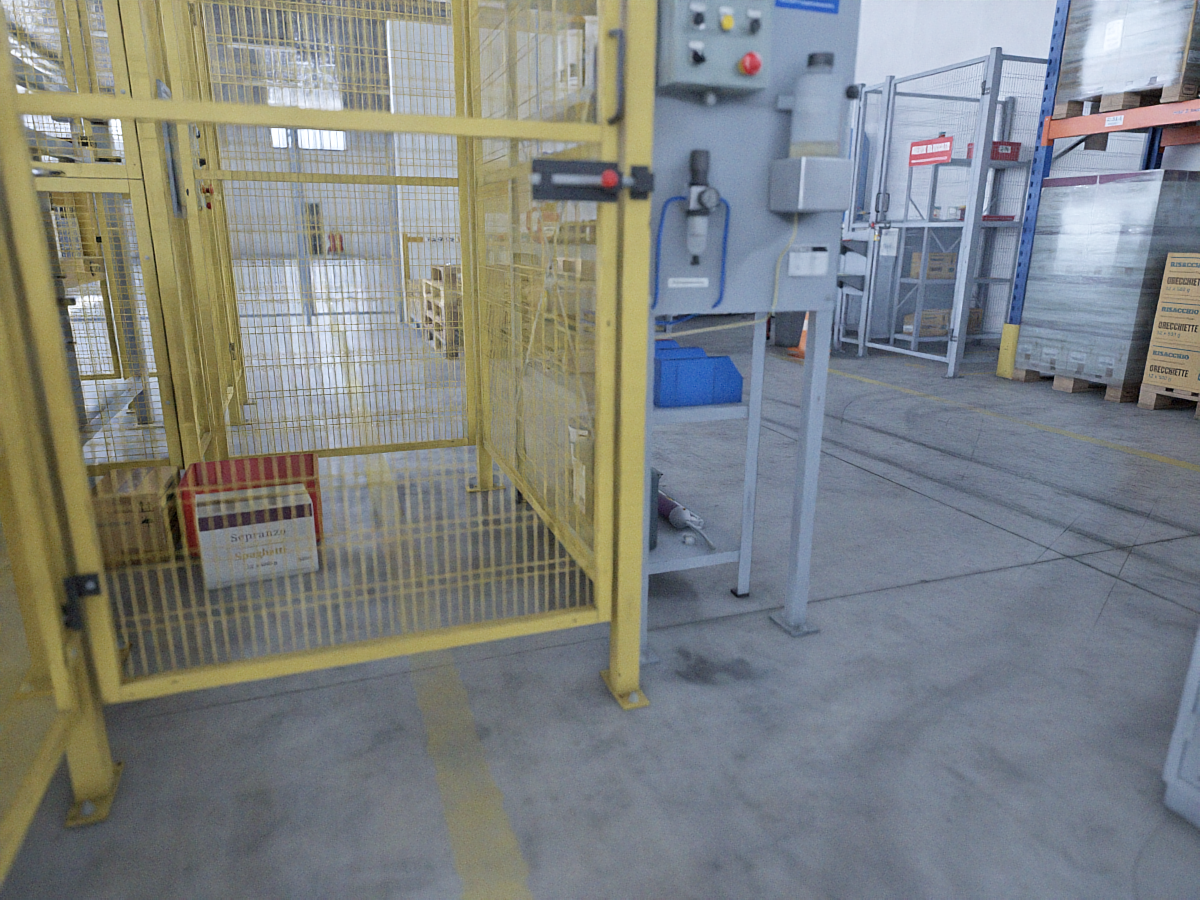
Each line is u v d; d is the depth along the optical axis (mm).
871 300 6252
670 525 2273
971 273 5324
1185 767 1318
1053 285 5078
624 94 1359
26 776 1101
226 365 3844
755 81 1471
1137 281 4558
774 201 1612
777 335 7019
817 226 1688
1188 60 4219
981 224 5274
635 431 1520
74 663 1257
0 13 1049
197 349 2909
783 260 1681
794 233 1602
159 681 1341
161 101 1130
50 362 1166
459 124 1276
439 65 7937
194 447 2611
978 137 5133
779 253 1673
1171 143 5355
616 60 1293
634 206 1402
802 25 1559
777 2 1528
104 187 2348
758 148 1594
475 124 1284
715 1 1406
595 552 1592
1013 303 5438
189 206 2439
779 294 1699
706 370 1968
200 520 2096
